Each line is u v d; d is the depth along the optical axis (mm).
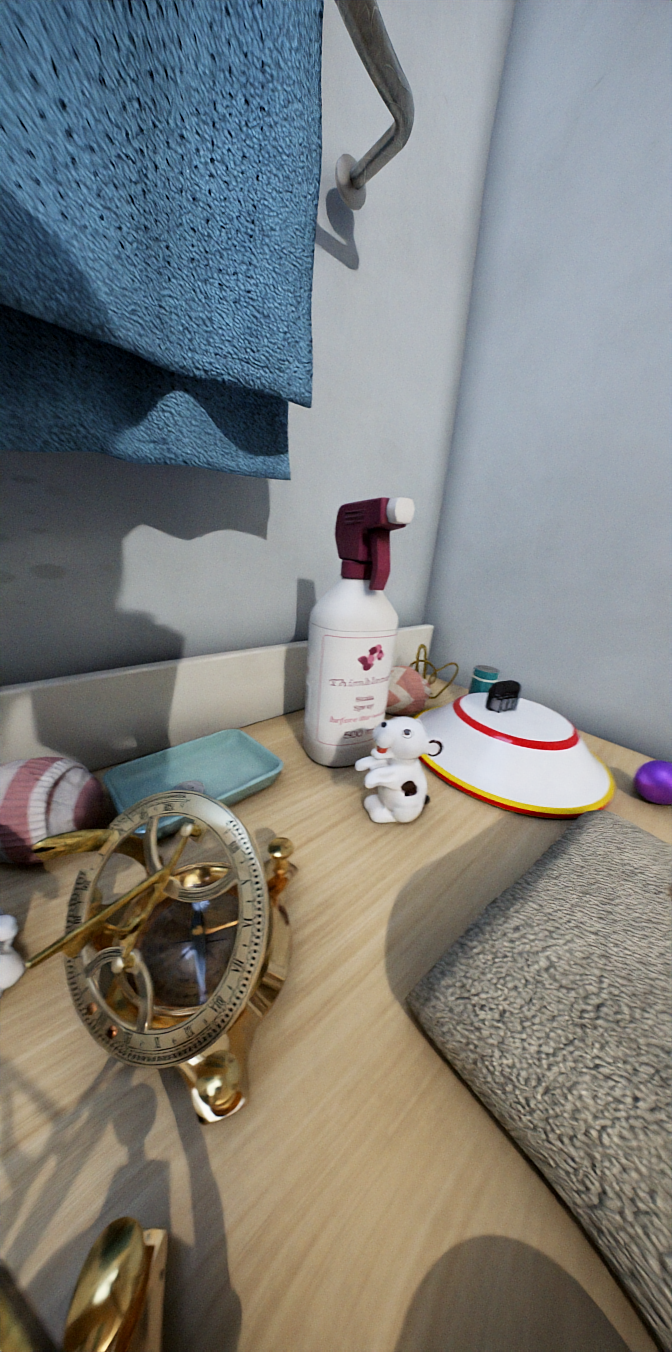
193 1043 99
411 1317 74
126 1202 87
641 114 273
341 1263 80
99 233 129
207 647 362
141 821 145
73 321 138
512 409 434
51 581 253
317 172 173
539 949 132
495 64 329
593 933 136
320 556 421
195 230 158
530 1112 97
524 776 290
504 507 473
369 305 343
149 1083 114
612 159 291
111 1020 109
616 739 424
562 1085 97
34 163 111
